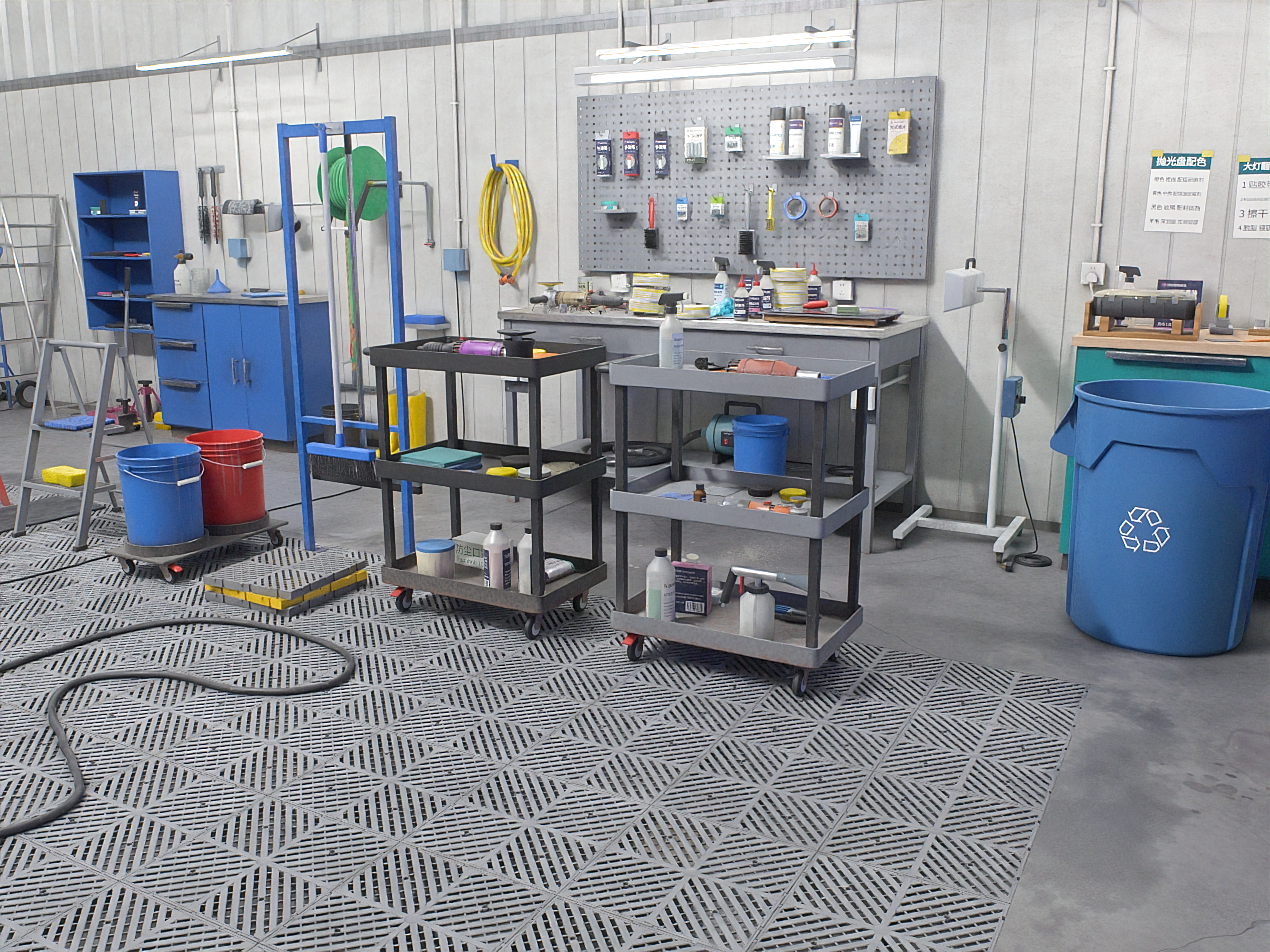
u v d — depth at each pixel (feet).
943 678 10.585
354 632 11.786
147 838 7.986
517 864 7.521
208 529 14.211
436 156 19.404
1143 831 7.889
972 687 10.378
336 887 7.250
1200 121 13.690
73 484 14.882
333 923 6.869
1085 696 10.164
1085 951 6.582
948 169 15.285
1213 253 13.914
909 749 9.160
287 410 20.545
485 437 20.102
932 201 15.489
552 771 8.843
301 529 15.706
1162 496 10.742
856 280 16.226
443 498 17.465
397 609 12.521
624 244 17.780
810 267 16.363
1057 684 10.434
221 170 21.969
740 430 15.391
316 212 21.000
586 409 18.935
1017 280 15.136
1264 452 10.584
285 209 13.564
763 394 9.633
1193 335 12.550
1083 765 8.867
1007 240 15.095
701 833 7.904
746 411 17.498
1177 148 13.874
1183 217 13.990
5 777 8.645
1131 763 8.892
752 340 14.752
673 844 7.764
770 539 15.221
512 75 18.340
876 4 15.301
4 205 25.640
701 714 10.052
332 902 7.084
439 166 19.431
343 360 21.423
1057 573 13.732
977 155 15.062
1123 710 9.865
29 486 15.166
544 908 7.033
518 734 9.449
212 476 14.079
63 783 8.563
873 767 8.859
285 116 20.907
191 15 21.931
